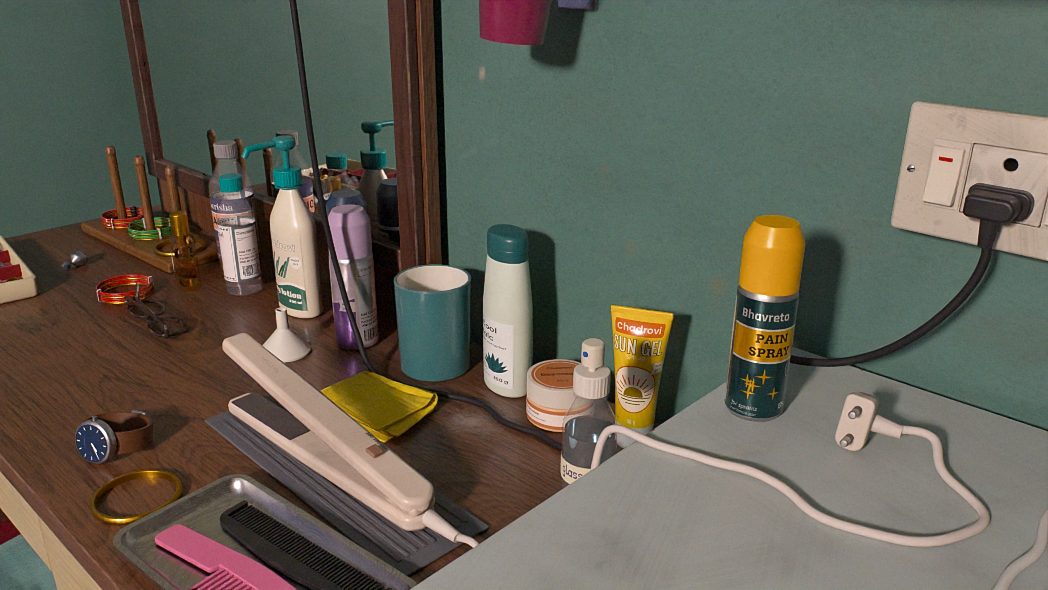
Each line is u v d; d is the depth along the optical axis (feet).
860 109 1.992
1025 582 1.421
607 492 1.645
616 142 2.507
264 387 2.414
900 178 1.869
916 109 1.804
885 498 1.631
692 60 2.259
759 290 1.771
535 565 1.454
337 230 2.901
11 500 2.770
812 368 2.120
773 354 1.815
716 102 2.245
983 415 1.916
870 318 2.120
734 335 1.857
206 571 1.990
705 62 2.234
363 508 2.212
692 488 1.658
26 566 3.366
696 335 2.504
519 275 2.611
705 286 2.434
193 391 2.801
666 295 2.539
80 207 4.444
